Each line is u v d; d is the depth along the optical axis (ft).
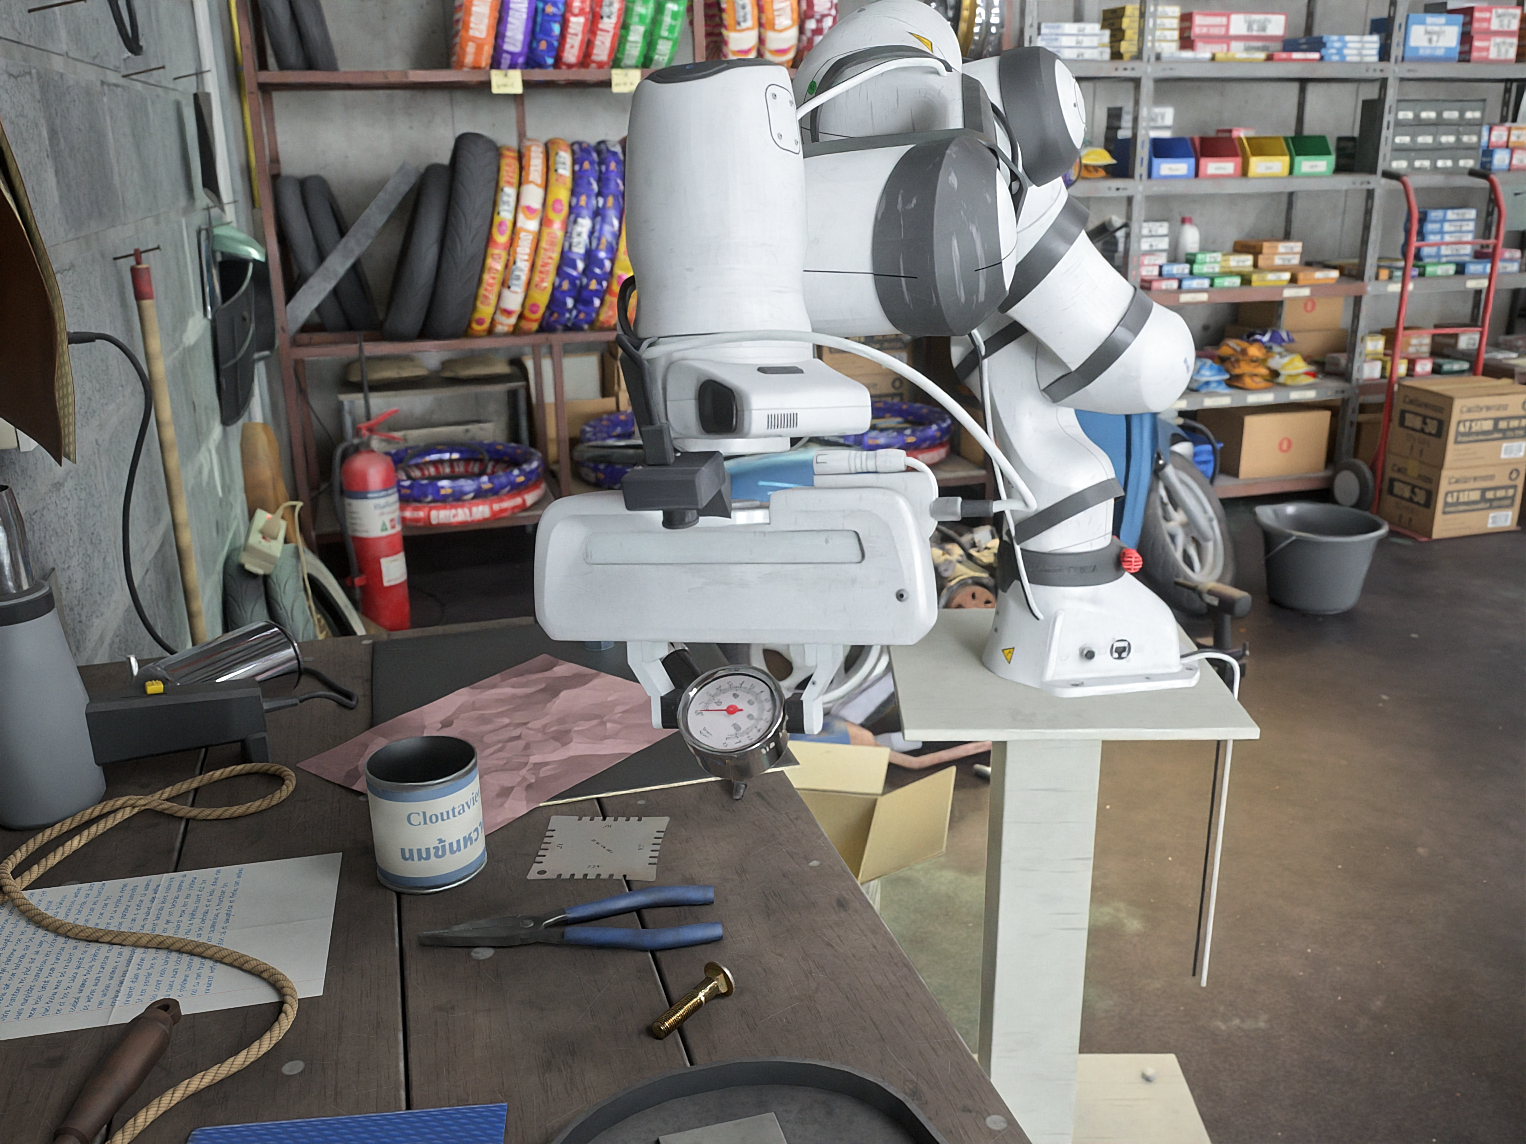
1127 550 4.380
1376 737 9.444
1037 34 12.787
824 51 2.790
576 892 2.859
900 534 1.984
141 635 5.381
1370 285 14.541
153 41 7.266
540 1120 2.191
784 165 1.969
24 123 4.341
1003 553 4.438
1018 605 4.421
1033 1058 4.952
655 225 1.957
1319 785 8.768
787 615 2.051
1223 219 17.348
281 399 13.312
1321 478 15.142
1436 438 13.722
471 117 14.407
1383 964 6.870
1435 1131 5.709
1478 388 13.794
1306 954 6.968
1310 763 9.075
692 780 3.326
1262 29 14.350
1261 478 15.031
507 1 10.849
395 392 13.808
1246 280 14.279
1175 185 13.517
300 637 7.722
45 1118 2.206
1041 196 3.682
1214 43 14.243
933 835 6.364
